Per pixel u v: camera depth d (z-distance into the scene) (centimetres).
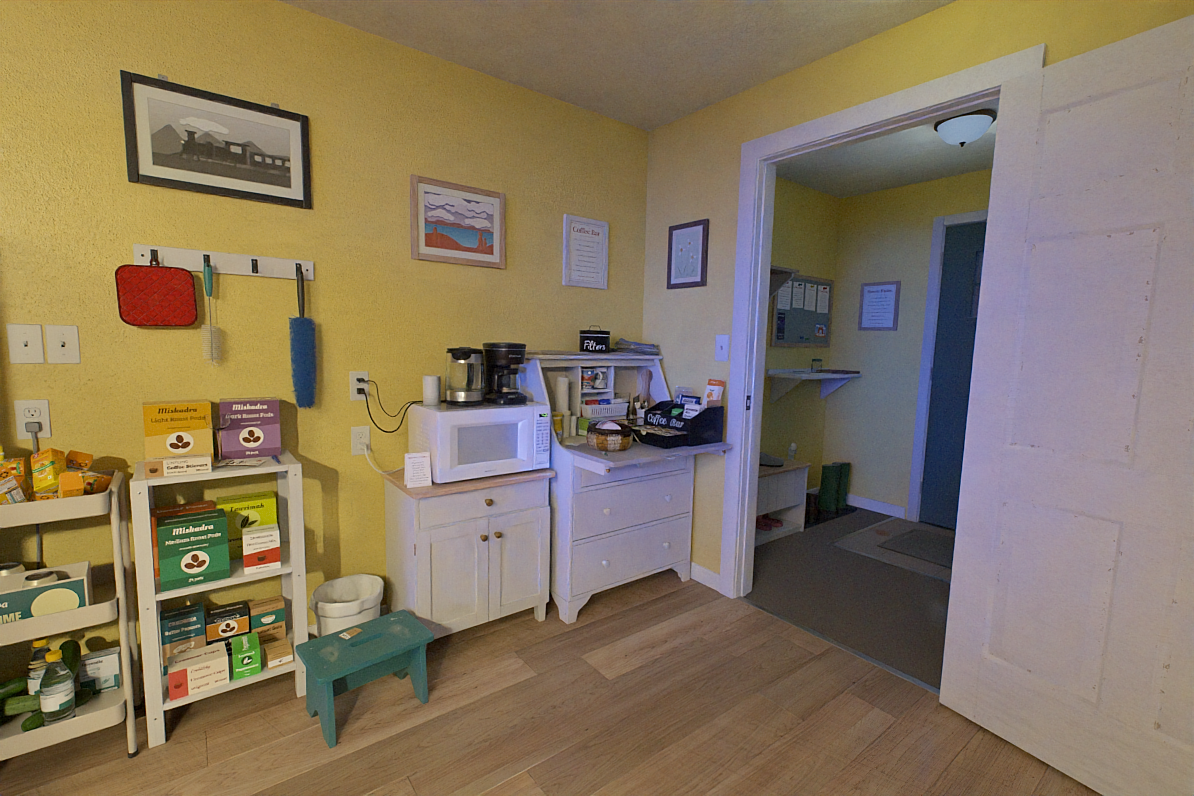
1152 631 139.3
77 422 165.6
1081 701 152.6
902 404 386.8
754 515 263.7
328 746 161.2
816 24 191.5
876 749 165.4
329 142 199.4
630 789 148.4
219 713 174.1
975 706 176.5
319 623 195.2
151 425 164.5
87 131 160.5
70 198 159.8
